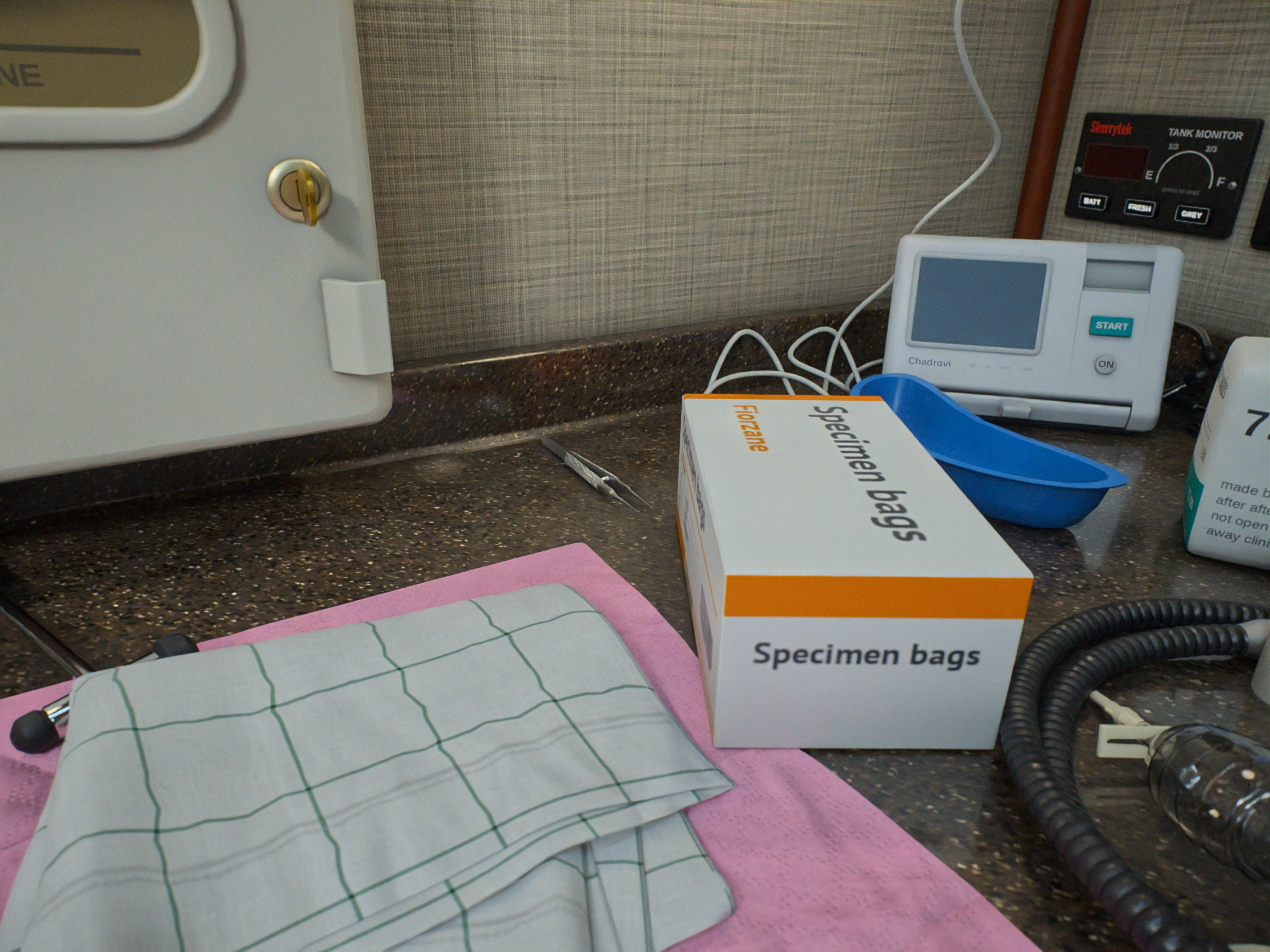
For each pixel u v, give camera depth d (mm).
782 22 615
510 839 268
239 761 293
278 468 537
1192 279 692
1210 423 458
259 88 373
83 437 388
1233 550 456
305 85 380
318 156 393
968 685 320
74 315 370
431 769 294
